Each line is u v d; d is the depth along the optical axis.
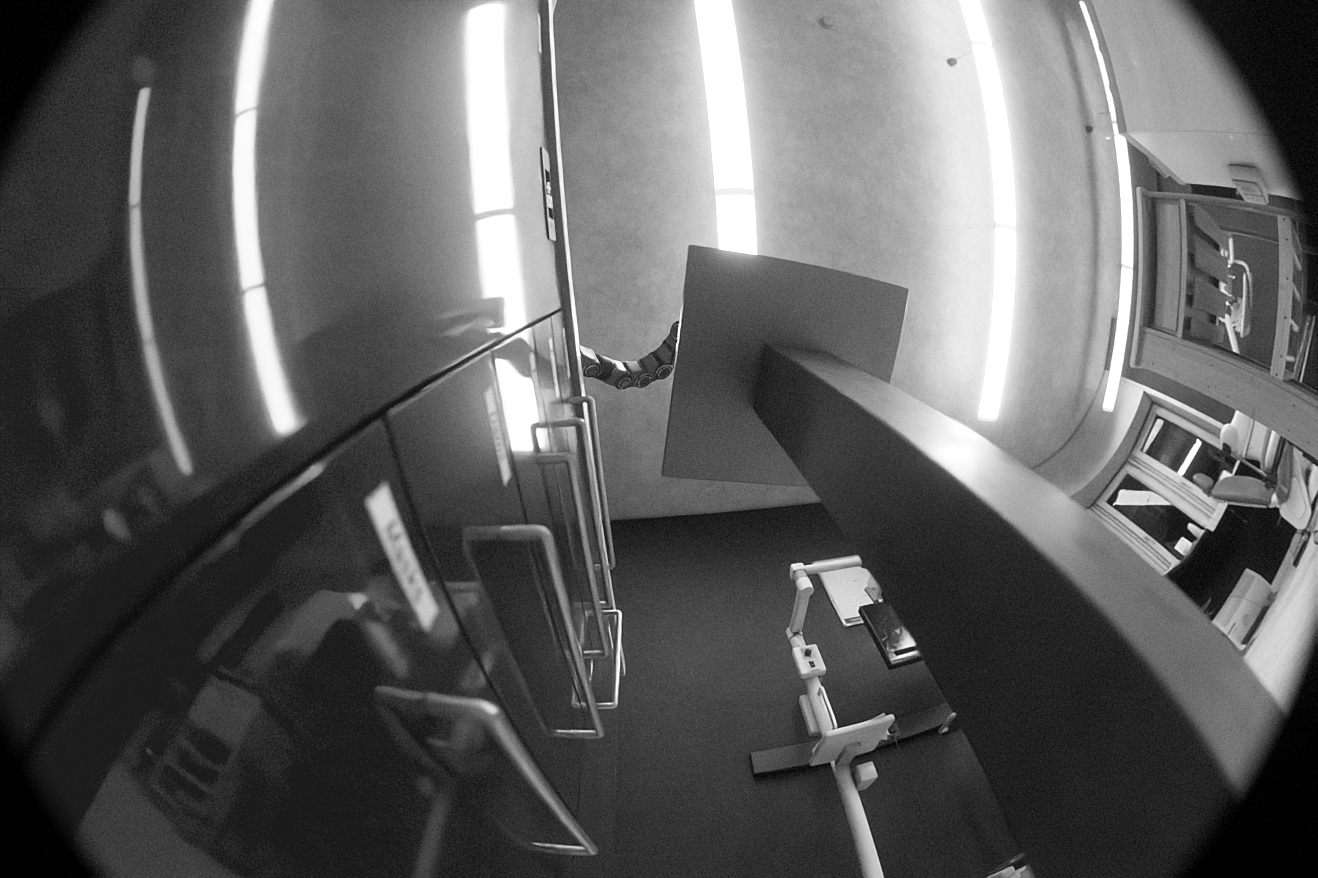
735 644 2.123
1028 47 1.553
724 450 0.616
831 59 1.976
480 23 0.216
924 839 0.890
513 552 0.315
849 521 0.300
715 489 3.302
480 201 0.269
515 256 0.361
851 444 0.309
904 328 2.774
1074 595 0.098
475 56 0.222
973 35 1.398
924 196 2.357
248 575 0.080
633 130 2.271
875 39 1.852
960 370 2.891
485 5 0.217
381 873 0.081
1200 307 0.344
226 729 0.055
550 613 0.400
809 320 0.540
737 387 0.578
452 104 0.202
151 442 0.052
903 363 2.884
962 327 2.747
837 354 0.558
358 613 0.127
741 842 1.101
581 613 0.556
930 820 0.958
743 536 3.055
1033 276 2.515
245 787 0.051
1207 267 0.298
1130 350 2.369
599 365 0.921
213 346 0.072
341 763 0.092
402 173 0.162
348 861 0.070
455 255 0.233
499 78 0.280
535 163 0.428
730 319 0.541
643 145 2.314
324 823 0.071
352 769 0.096
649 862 1.059
